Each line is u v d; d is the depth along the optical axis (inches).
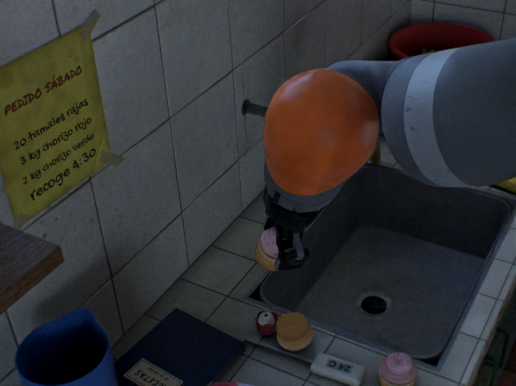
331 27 68.53
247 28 55.05
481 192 63.68
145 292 52.48
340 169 32.45
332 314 62.10
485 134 25.18
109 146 44.32
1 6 34.54
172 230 53.44
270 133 32.49
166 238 53.01
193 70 50.21
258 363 48.88
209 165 55.59
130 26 43.16
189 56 49.33
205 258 57.75
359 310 62.30
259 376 47.99
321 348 49.77
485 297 53.22
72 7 38.60
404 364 45.68
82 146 42.13
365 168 67.54
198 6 48.68
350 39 73.40
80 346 42.73
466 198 64.52
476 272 65.75
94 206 44.72
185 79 49.65
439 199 66.01
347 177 33.96
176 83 48.84
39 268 26.77
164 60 46.98
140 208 49.11
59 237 42.65
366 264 67.11
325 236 64.46
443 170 26.93
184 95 50.06
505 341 60.01
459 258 67.36
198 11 48.84
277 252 42.86
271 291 57.01
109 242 47.06
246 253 58.08
